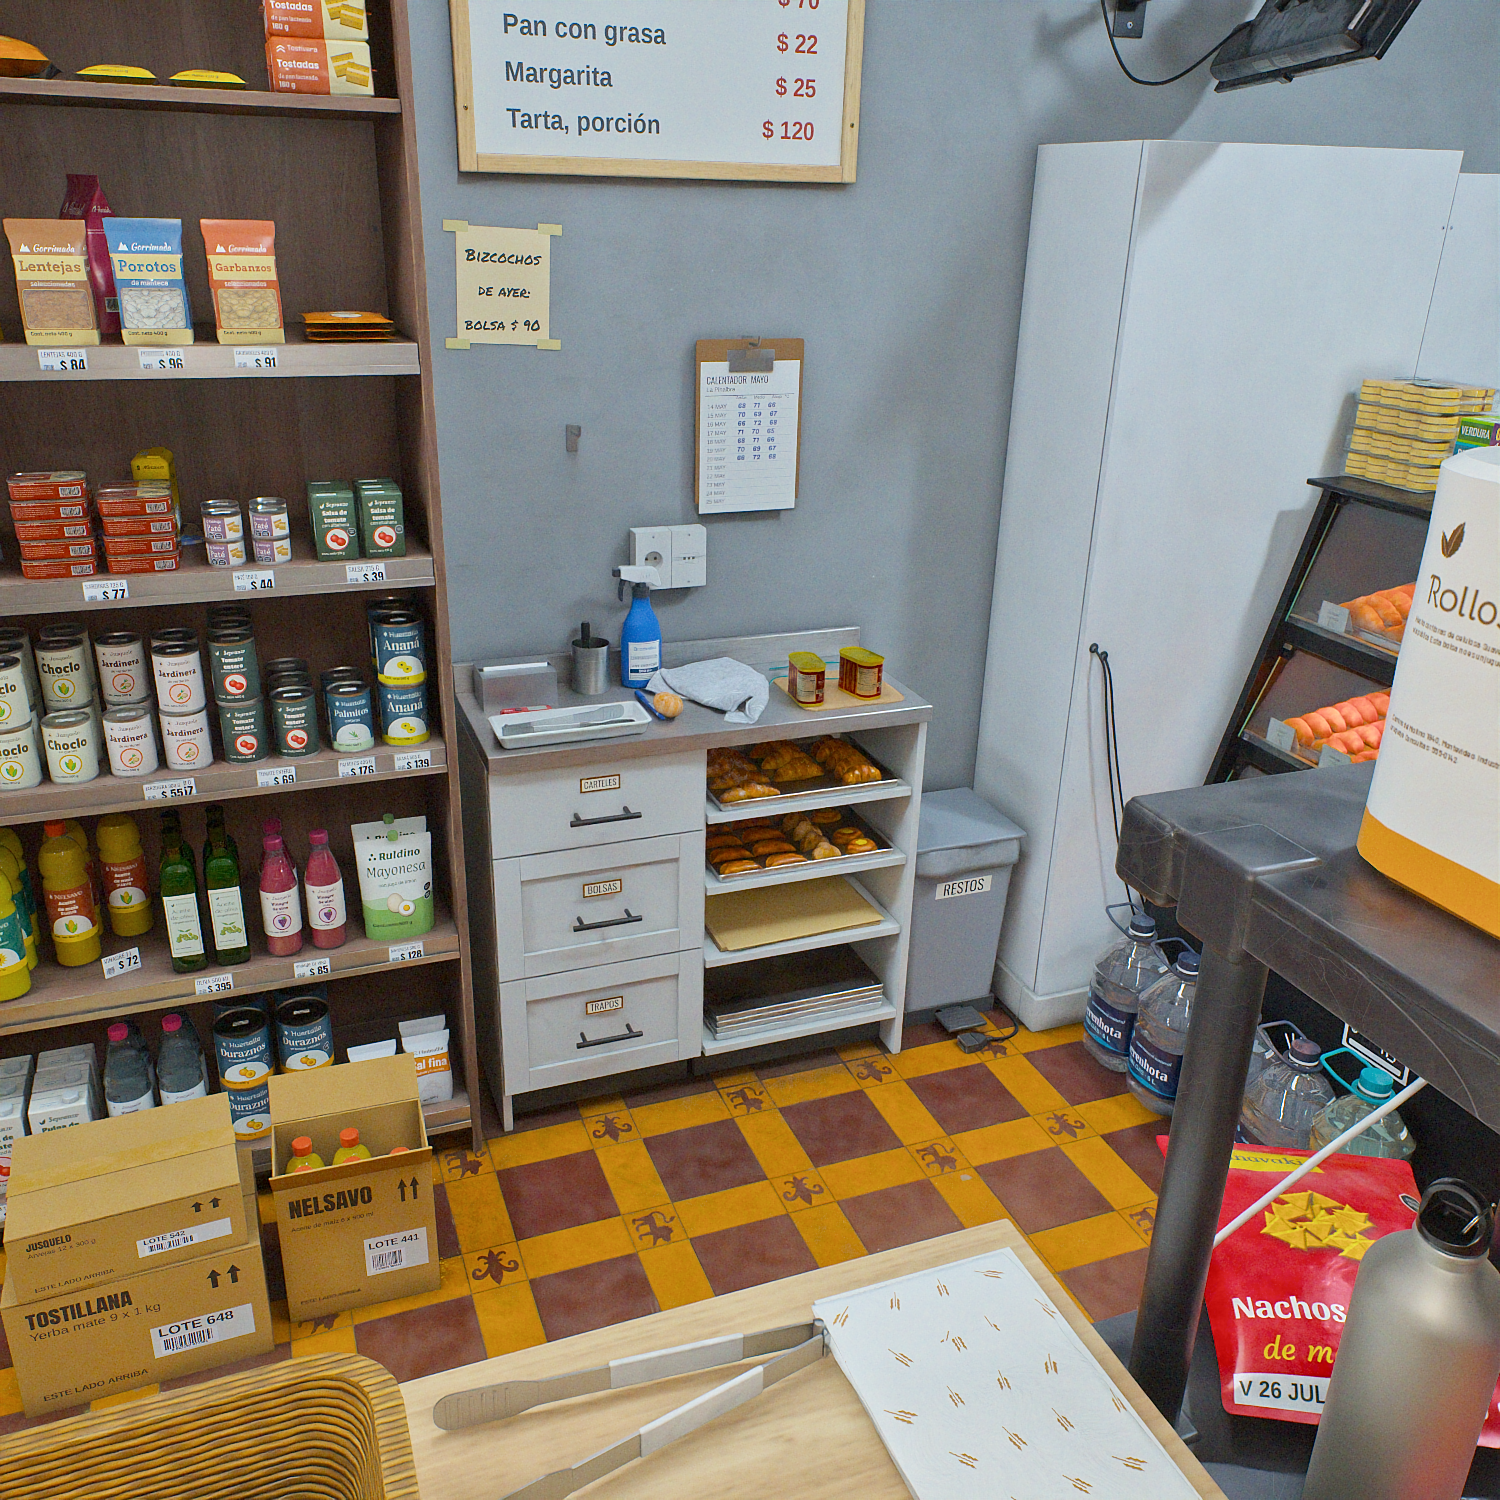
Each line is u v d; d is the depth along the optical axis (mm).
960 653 3101
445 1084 2630
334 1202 2210
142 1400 717
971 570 3028
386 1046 2574
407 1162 2206
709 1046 2831
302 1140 2293
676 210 2503
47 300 1910
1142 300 2511
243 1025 2466
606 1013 2707
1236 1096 806
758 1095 2870
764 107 2481
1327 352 2707
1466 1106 615
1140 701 2872
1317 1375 920
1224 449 2705
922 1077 2943
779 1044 2981
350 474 2456
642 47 2370
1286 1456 905
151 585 2075
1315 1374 921
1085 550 2714
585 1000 2677
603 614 2749
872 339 2737
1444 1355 741
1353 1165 1123
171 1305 2114
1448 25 2946
